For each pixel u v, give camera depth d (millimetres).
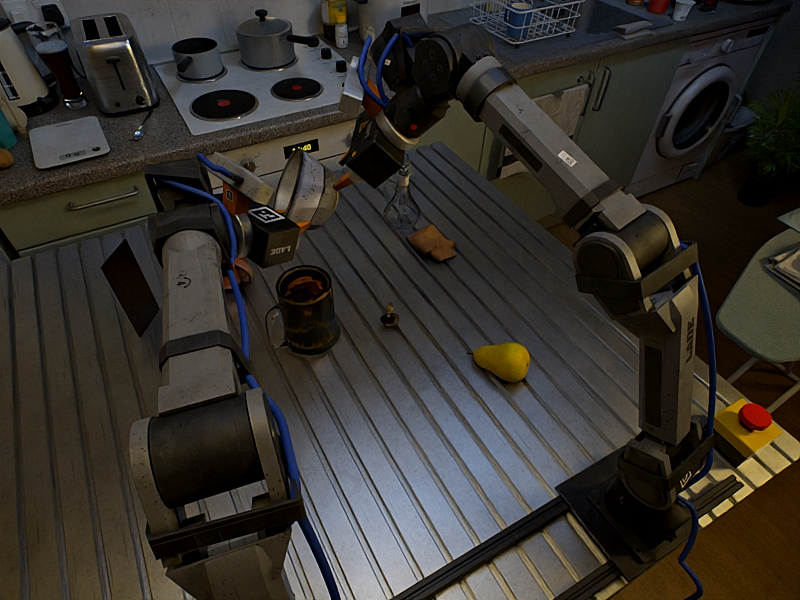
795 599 1429
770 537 1543
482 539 689
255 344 916
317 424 807
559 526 702
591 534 672
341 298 997
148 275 1036
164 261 472
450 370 881
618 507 660
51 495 725
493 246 1110
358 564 666
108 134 1364
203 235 487
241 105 1457
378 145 620
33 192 1217
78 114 1439
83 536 687
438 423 810
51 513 707
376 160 636
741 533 1551
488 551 660
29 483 736
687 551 630
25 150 1304
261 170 1497
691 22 2015
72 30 1366
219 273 460
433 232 1104
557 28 1904
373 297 1017
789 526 1566
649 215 494
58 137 1315
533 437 795
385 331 941
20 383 854
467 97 533
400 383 862
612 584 653
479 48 535
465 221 1170
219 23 1708
